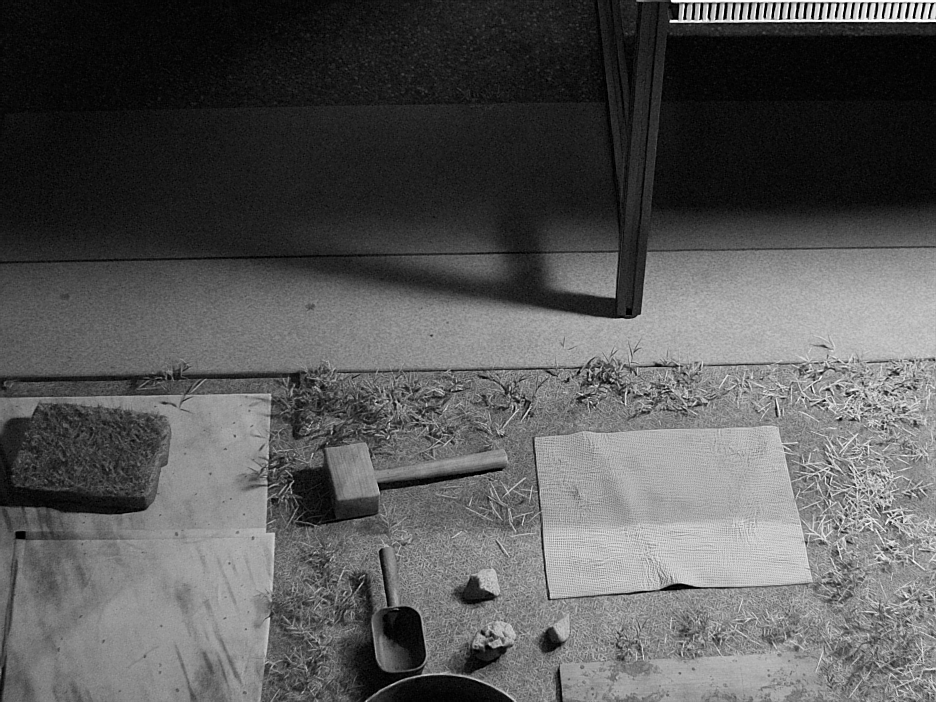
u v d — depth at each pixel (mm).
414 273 3986
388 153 4202
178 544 3556
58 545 3542
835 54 4451
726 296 3976
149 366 3796
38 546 3538
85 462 3597
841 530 3638
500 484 3678
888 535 3640
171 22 4433
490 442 3737
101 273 3954
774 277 4016
